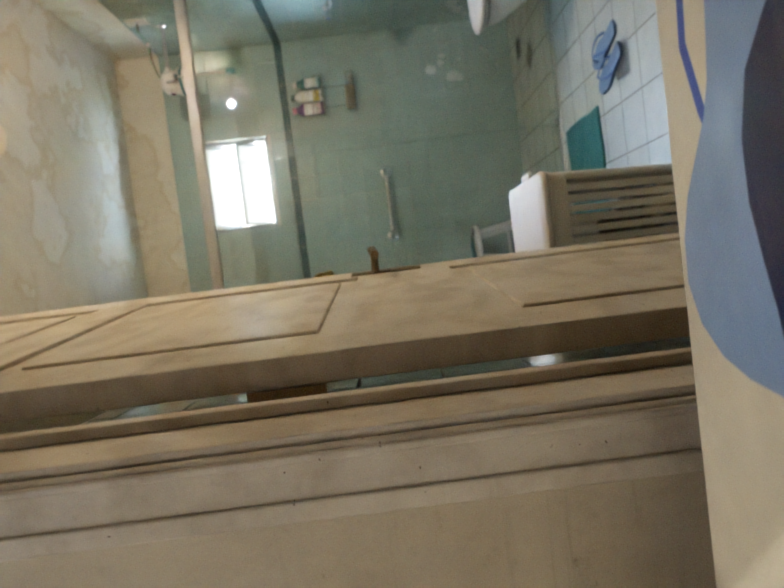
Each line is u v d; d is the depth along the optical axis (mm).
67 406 696
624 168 1656
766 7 311
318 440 531
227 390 699
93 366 770
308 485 520
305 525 534
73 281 3303
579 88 2982
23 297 2833
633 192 1659
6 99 2895
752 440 372
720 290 387
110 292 3725
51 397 693
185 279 4296
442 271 1309
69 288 3252
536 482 519
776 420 346
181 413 629
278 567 535
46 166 3175
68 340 1037
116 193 3989
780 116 310
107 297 3678
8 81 2930
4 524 517
